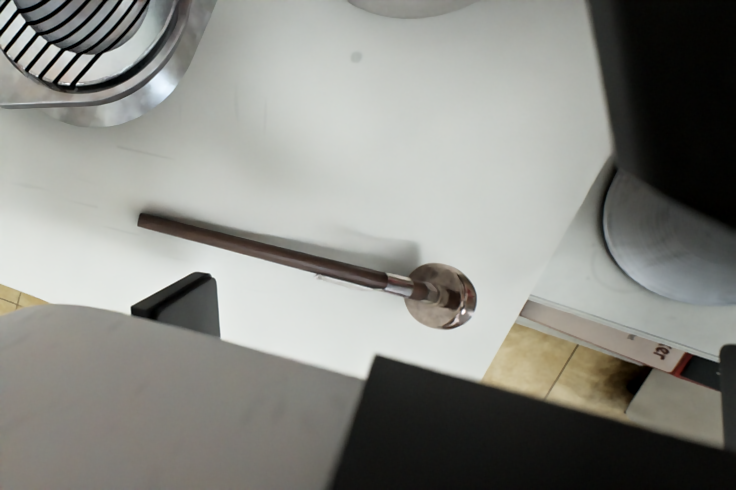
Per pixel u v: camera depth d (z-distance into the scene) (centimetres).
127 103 13.2
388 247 13.1
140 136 14.0
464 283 10.6
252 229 13.8
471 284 10.6
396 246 13.0
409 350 13.5
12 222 15.3
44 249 15.2
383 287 11.8
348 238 13.3
